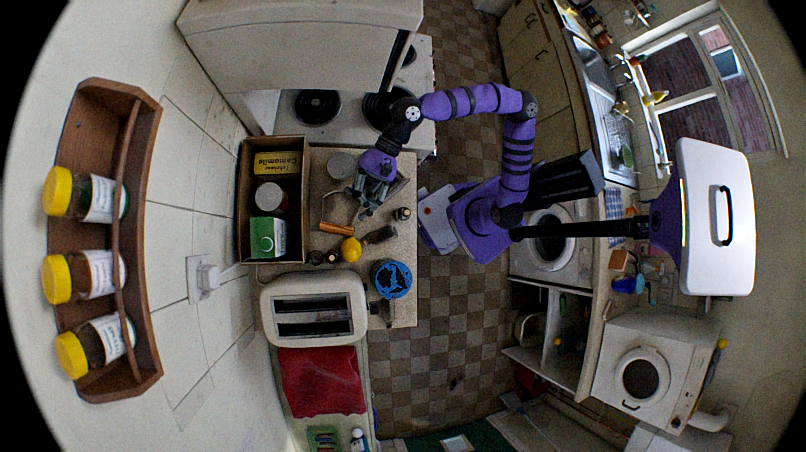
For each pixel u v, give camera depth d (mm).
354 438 796
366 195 588
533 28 1476
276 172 585
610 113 1217
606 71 1269
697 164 268
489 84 526
